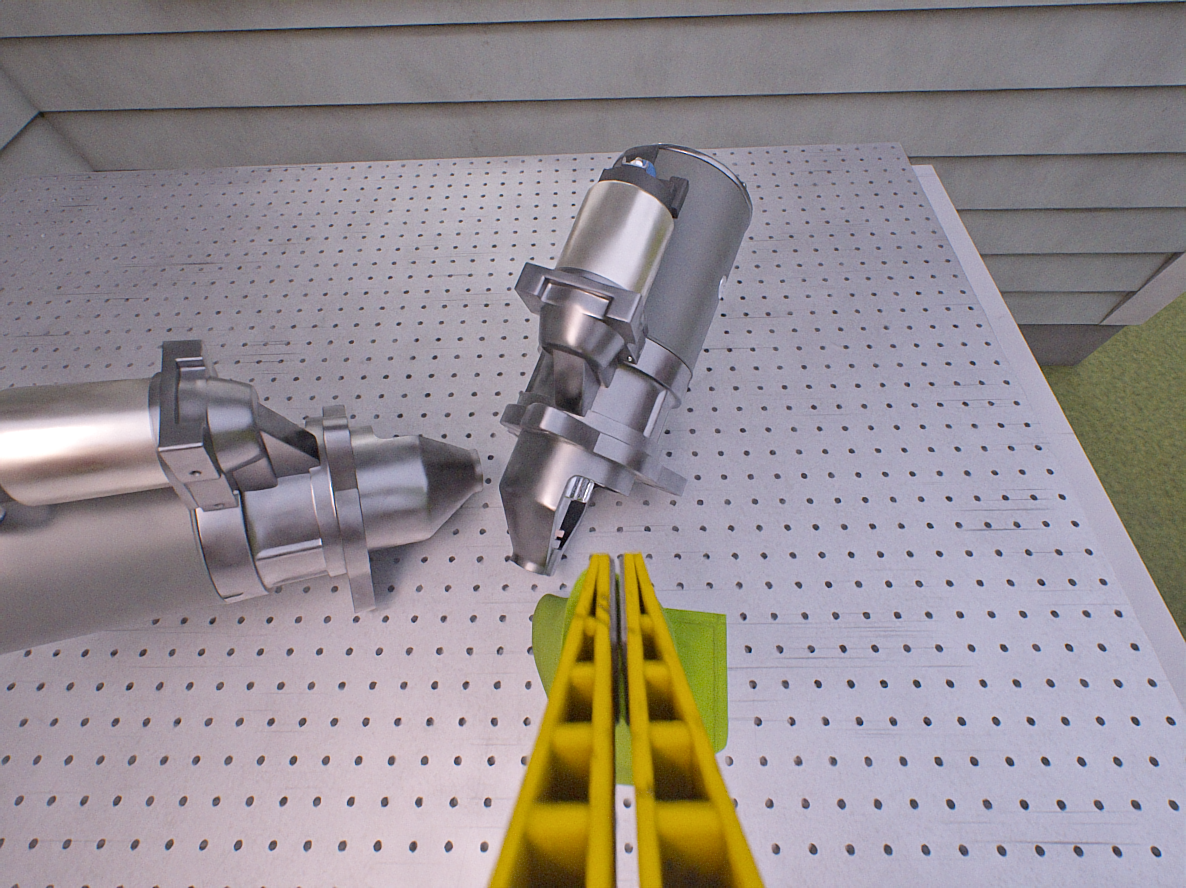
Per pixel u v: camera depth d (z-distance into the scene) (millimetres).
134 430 270
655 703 82
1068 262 1280
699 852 61
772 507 474
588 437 359
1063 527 454
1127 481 1425
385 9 865
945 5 833
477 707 402
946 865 345
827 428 512
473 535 472
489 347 580
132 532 313
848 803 364
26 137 1018
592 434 361
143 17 886
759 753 380
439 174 741
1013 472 482
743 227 434
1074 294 1372
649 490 487
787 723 389
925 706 391
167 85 982
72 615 312
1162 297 1350
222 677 420
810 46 896
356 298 626
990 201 1133
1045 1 825
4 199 752
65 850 368
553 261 644
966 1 828
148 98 1002
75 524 303
